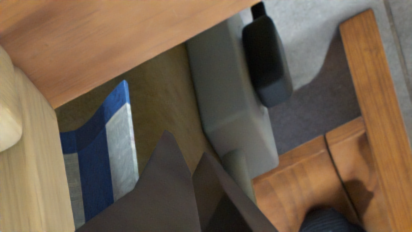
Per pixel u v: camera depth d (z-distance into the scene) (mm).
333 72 1693
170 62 713
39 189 429
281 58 777
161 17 446
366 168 1632
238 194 175
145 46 459
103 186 562
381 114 1534
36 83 461
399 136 1518
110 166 556
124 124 552
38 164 434
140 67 670
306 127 1807
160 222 142
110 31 445
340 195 1682
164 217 145
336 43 1631
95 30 442
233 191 175
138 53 462
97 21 438
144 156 652
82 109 668
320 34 1602
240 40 787
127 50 458
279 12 1534
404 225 1488
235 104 751
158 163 165
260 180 1583
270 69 774
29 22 428
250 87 775
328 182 1637
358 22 1576
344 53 1658
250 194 775
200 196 183
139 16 442
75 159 593
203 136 755
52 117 466
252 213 170
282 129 1792
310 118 1787
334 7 1557
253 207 174
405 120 1872
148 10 441
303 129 1810
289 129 1798
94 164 573
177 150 178
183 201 156
